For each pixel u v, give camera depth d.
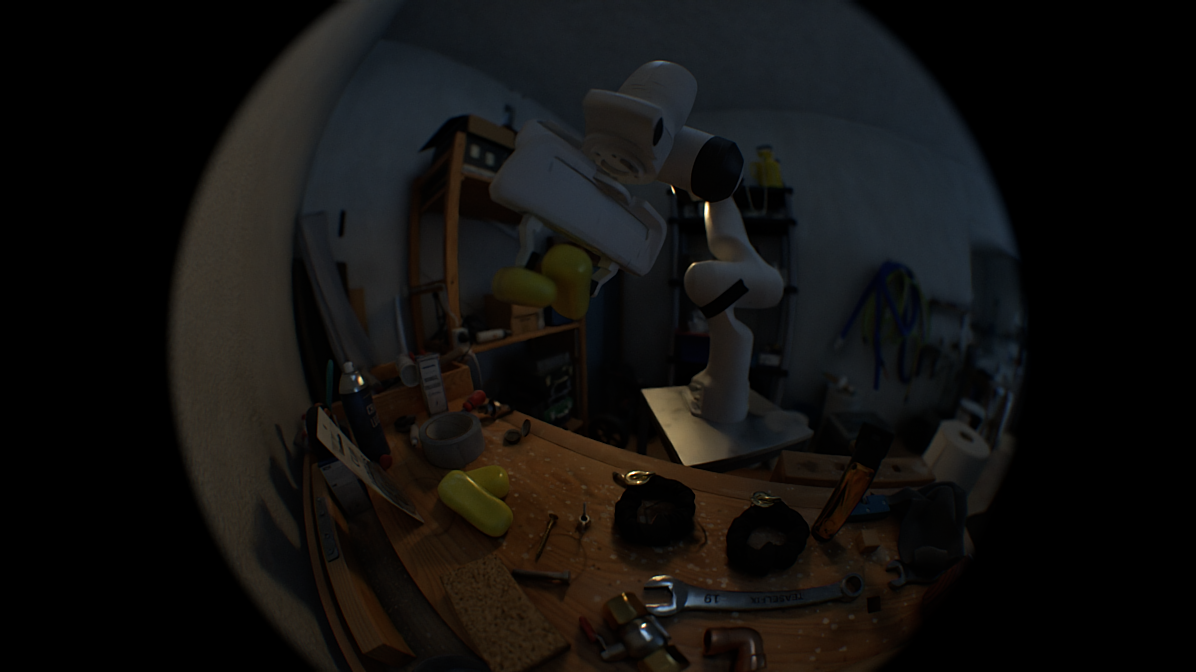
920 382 0.835
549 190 0.177
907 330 0.810
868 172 0.810
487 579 0.129
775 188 1.093
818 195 1.176
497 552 0.181
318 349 0.517
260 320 0.150
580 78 1.126
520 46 0.714
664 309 2.112
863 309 1.172
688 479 0.292
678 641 0.088
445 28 0.366
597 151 0.192
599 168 0.234
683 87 0.156
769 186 1.111
